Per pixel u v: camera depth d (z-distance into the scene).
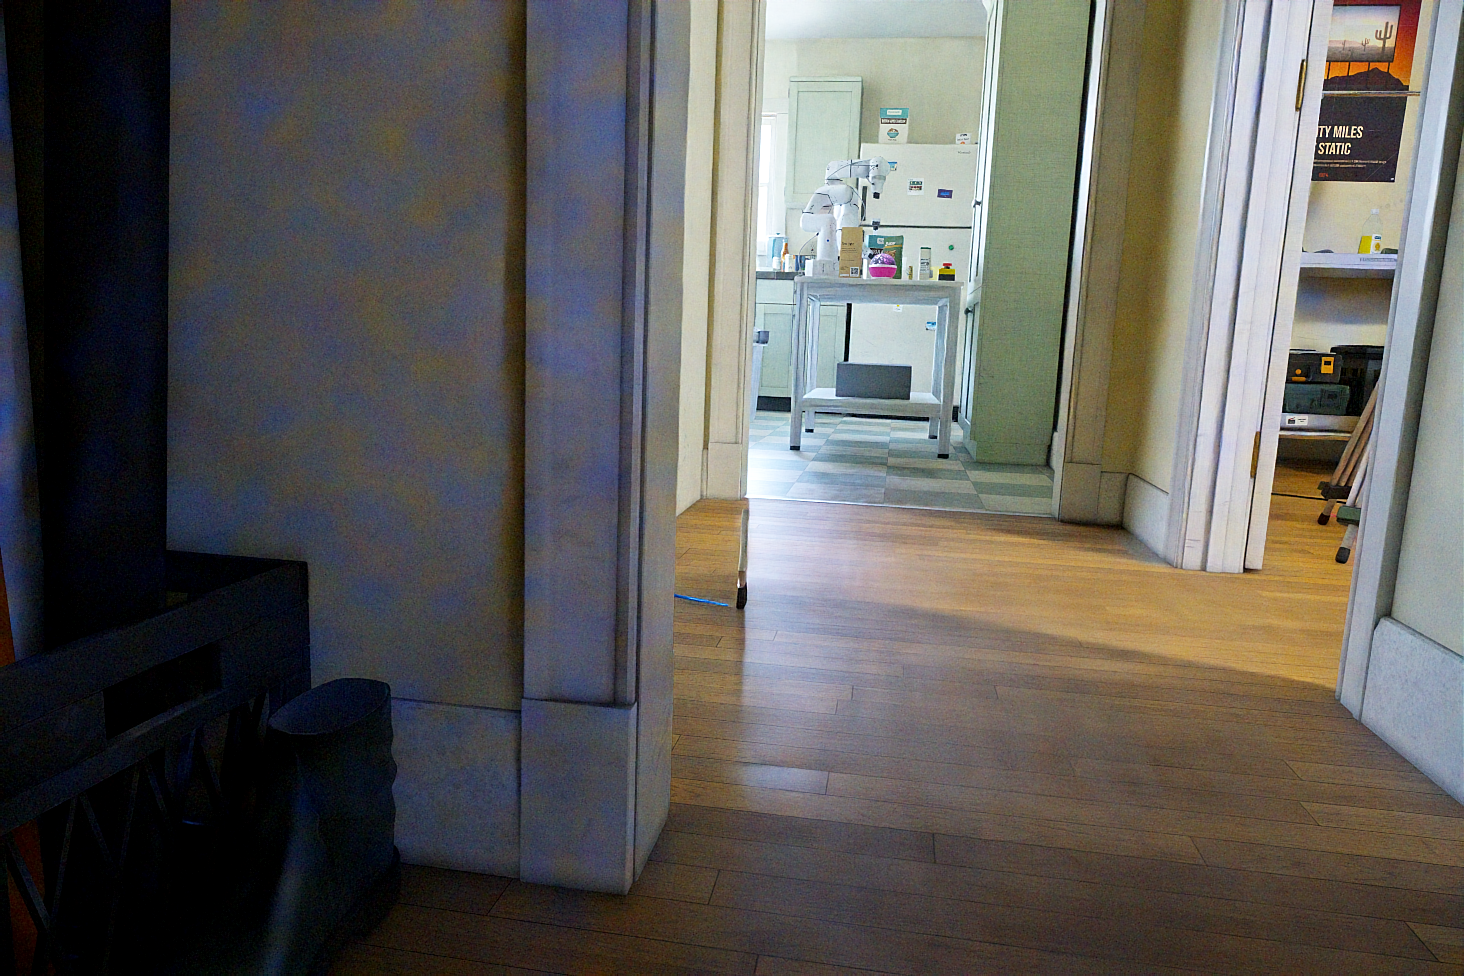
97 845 0.623
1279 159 2.035
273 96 0.806
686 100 0.857
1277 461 4.552
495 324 0.803
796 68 6.686
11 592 0.769
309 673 0.837
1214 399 2.126
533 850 0.845
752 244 2.808
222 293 0.840
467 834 0.858
